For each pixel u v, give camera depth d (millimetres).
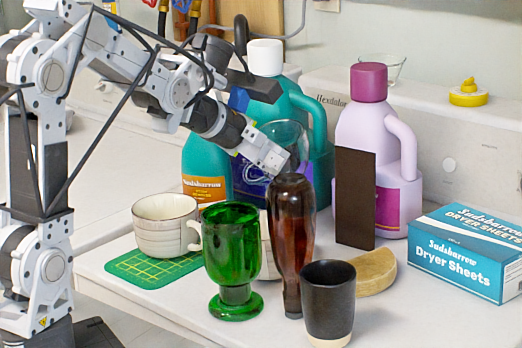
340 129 1523
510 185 1542
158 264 1472
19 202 1090
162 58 1290
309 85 1815
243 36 1982
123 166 1889
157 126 1286
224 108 1343
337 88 1768
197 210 1480
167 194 1536
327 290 1177
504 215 1557
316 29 1975
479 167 1577
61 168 1074
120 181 1814
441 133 1621
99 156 1949
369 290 1346
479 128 1568
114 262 1486
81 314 1273
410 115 1661
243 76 1389
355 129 1497
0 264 1078
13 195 1094
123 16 2427
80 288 1520
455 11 1723
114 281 1435
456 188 1614
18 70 1002
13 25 2820
